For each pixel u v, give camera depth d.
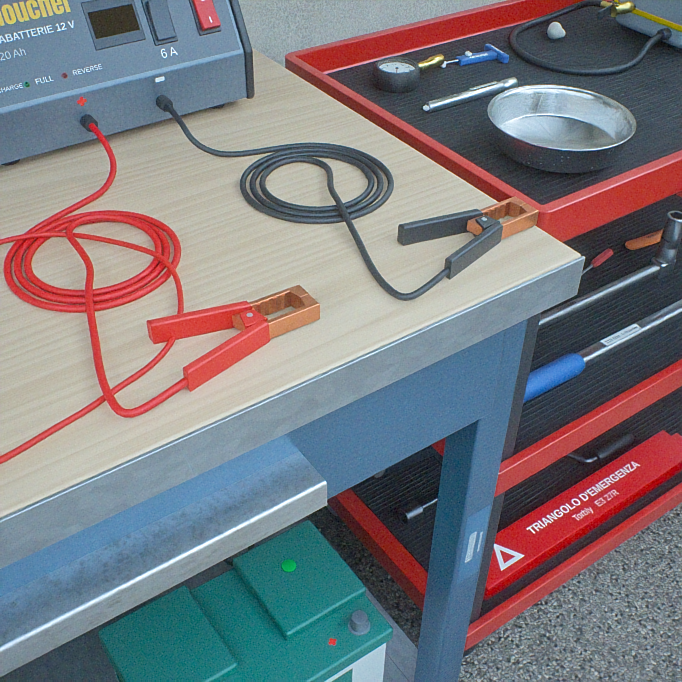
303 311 0.565
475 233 0.656
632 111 0.990
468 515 0.838
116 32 0.730
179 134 0.785
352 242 0.653
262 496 0.565
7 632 0.485
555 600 1.433
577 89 0.934
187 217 0.677
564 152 0.831
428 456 1.445
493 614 1.215
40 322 0.574
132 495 0.497
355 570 1.474
